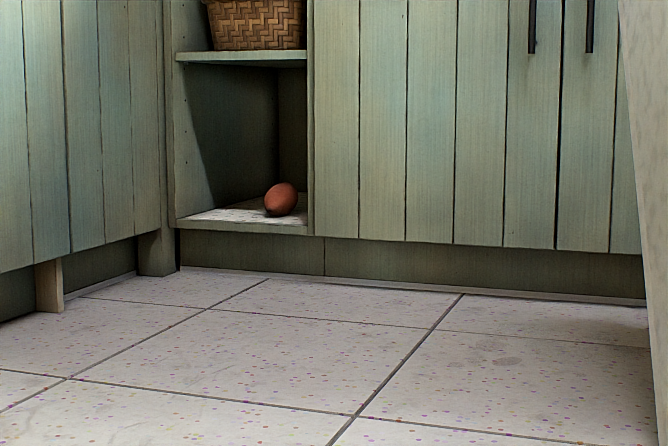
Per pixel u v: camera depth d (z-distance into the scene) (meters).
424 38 1.534
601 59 1.441
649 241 0.904
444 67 1.530
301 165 2.249
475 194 1.543
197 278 1.769
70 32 1.444
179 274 1.808
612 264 1.543
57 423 0.989
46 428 0.974
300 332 1.370
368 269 1.698
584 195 1.480
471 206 1.548
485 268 1.621
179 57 1.734
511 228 1.530
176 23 1.736
